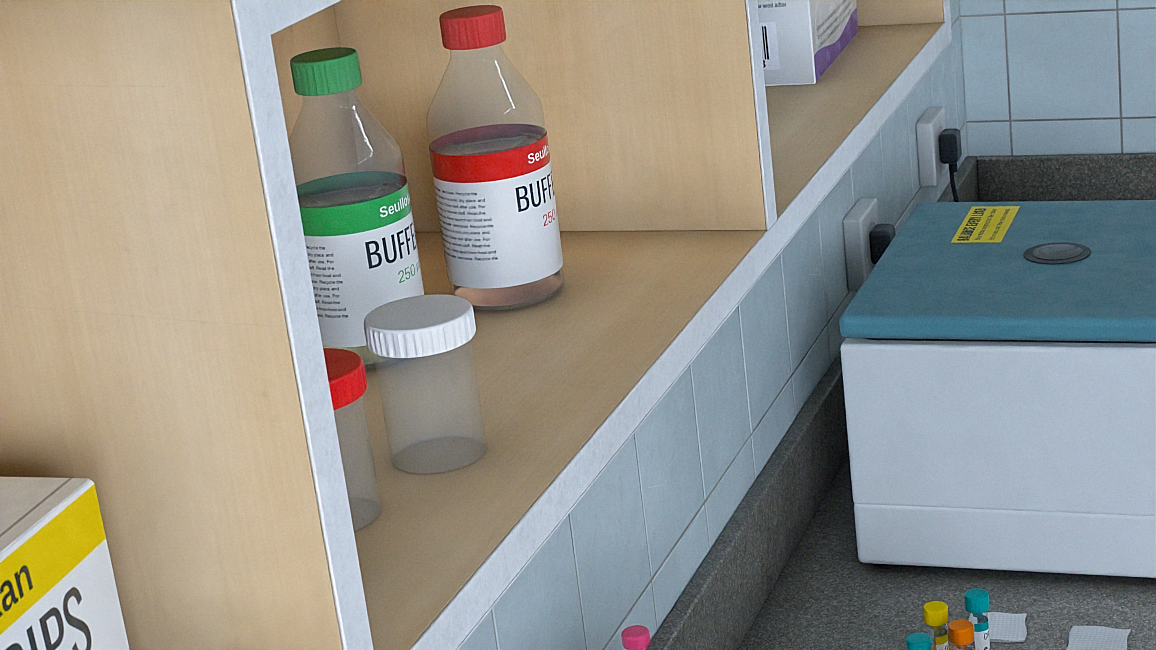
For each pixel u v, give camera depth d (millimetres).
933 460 1961
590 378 972
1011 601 1938
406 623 760
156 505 700
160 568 708
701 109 1144
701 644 1810
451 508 851
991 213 2183
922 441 1959
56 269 680
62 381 695
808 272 2197
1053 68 2923
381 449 920
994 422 1927
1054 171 2936
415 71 1196
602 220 1188
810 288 2206
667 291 1077
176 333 672
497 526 830
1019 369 1901
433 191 1219
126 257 669
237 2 624
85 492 653
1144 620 1876
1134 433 1885
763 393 2045
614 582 1659
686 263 1117
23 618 619
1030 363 1895
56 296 684
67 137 660
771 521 2010
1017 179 2958
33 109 661
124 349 682
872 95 1414
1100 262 2000
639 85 1152
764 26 1458
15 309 691
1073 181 2932
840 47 1538
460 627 778
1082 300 1908
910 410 1952
